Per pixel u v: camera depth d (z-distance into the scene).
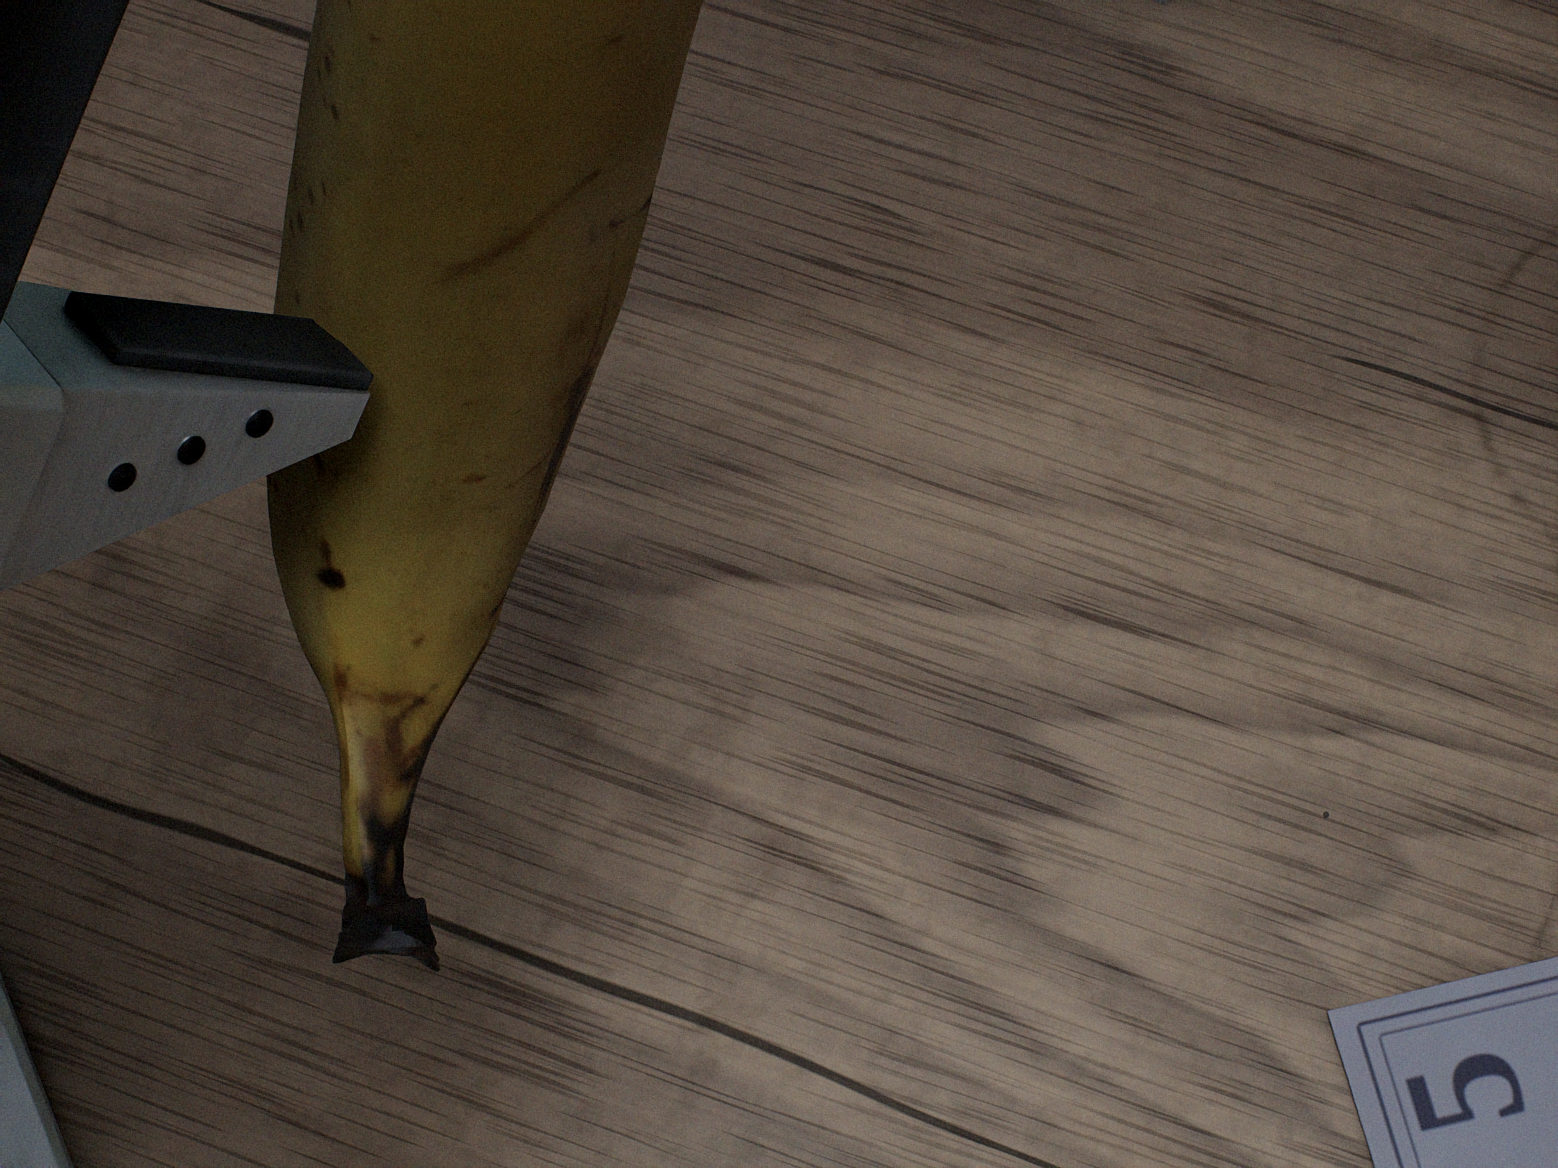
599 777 0.584
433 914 0.575
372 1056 0.565
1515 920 0.572
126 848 0.580
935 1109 0.561
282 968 0.571
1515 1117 0.558
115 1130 0.560
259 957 0.572
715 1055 0.565
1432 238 0.624
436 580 0.440
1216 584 0.597
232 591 0.599
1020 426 0.610
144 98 0.639
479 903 0.576
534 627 0.595
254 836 0.581
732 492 0.605
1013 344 0.616
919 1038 0.565
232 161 0.633
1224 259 0.623
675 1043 0.566
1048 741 0.586
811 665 0.592
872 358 0.615
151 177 0.632
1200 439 0.608
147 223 0.628
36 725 0.589
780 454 0.608
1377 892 0.575
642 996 0.569
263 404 0.402
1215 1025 0.566
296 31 0.644
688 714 0.589
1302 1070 0.562
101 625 0.596
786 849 0.579
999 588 0.597
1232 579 0.598
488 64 0.374
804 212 0.627
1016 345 0.616
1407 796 0.581
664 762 0.585
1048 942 0.572
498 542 0.442
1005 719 0.588
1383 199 0.627
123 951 0.573
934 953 0.571
